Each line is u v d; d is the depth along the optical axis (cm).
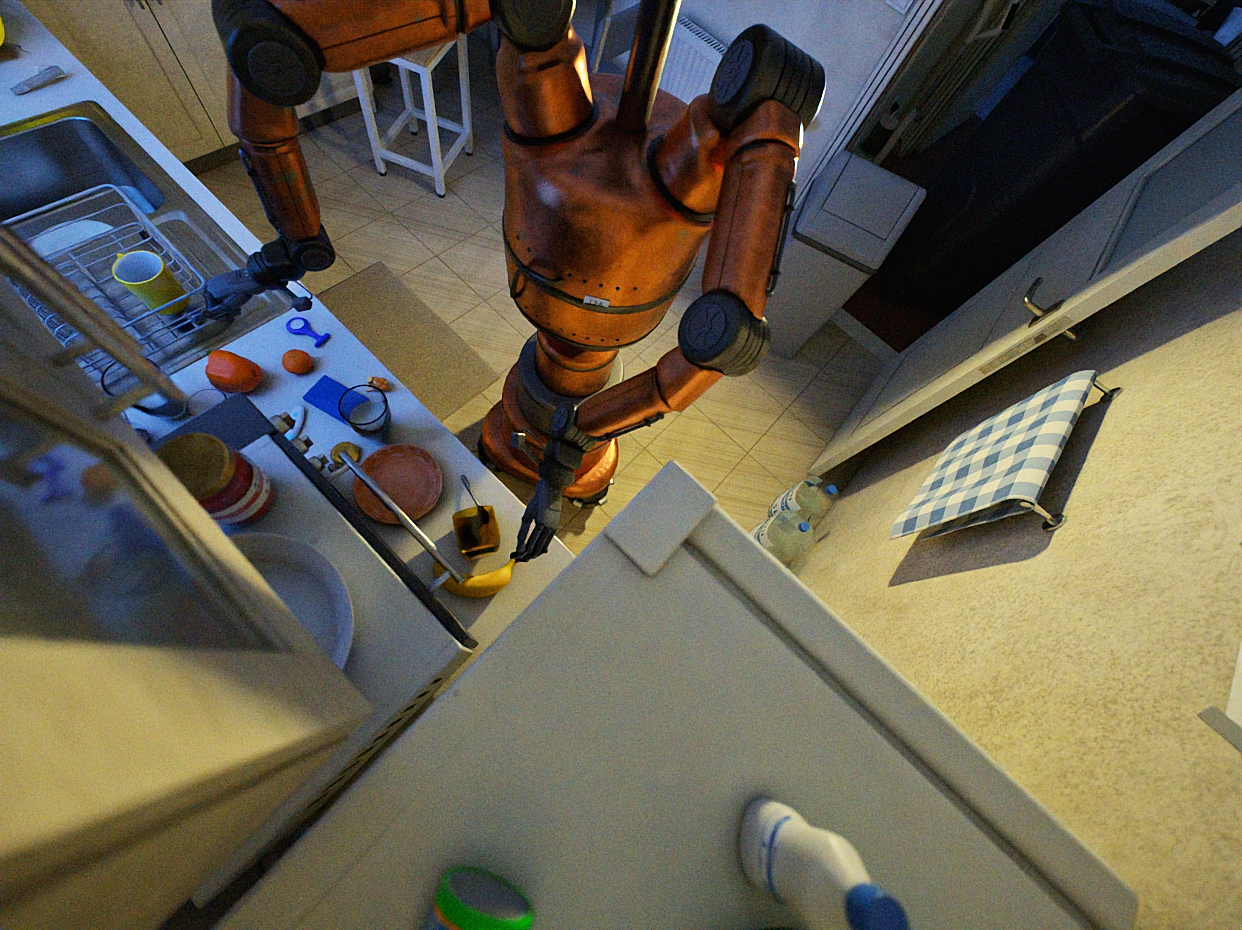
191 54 187.3
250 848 49.4
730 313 59.8
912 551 126.5
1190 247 97.1
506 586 90.9
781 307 217.3
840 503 206.3
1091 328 141.7
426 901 32.5
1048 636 73.8
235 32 52.8
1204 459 75.6
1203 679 53.7
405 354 205.5
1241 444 72.3
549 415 138.0
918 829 39.4
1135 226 124.8
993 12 261.7
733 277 61.1
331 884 32.0
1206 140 127.7
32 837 8.9
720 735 39.6
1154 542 71.5
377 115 258.3
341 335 105.0
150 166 112.9
